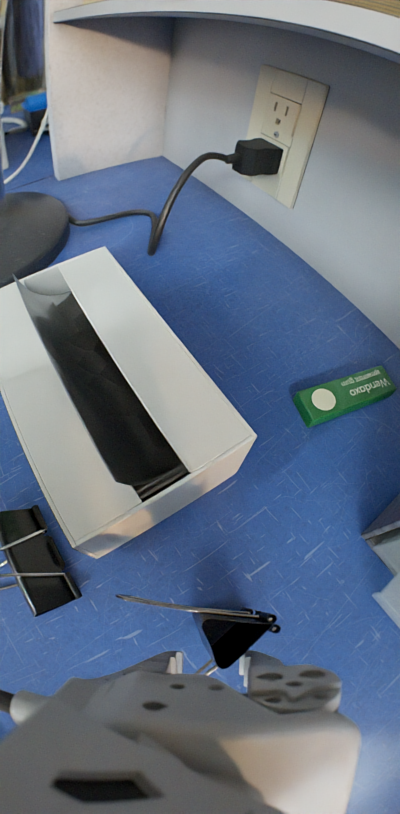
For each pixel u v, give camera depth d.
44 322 0.168
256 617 0.116
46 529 0.154
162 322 0.175
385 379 0.226
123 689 0.054
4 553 0.135
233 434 0.147
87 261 0.193
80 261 0.193
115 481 0.116
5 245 0.237
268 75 0.216
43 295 0.187
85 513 0.119
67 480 0.125
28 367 0.150
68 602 0.134
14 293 0.173
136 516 0.129
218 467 0.148
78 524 0.117
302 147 0.235
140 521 0.140
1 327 0.160
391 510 0.169
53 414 0.139
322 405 0.207
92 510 0.121
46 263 0.254
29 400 0.141
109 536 0.129
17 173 0.332
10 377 0.145
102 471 0.130
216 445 0.143
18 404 0.139
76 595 0.134
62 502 0.120
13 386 0.143
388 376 0.228
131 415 0.161
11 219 0.250
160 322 0.174
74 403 0.131
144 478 0.140
